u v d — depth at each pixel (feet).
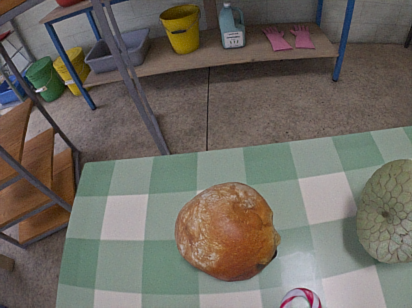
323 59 5.828
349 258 0.717
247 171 0.961
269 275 0.696
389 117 4.486
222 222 0.619
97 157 3.977
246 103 4.802
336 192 0.886
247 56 4.645
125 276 0.672
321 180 0.924
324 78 5.306
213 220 0.623
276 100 4.841
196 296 0.647
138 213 0.836
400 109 4.635
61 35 4.844
